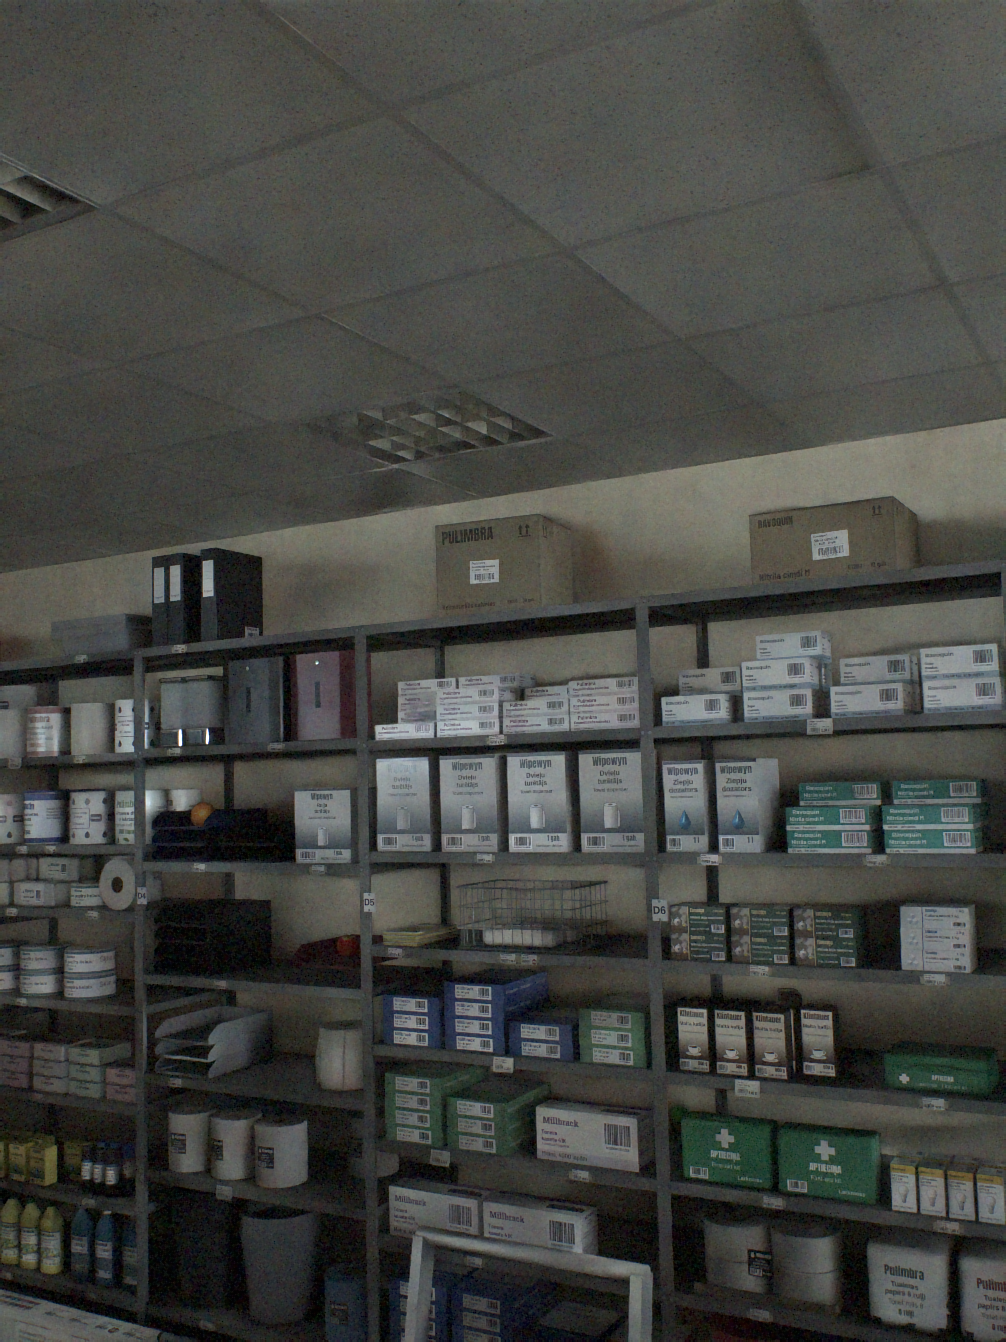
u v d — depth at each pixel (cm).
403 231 231.5
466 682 411.3
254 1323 423.9
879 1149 331.3
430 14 166.0
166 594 460.6
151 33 168.4
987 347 304.4
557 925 393.0
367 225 228.6
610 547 425.7
